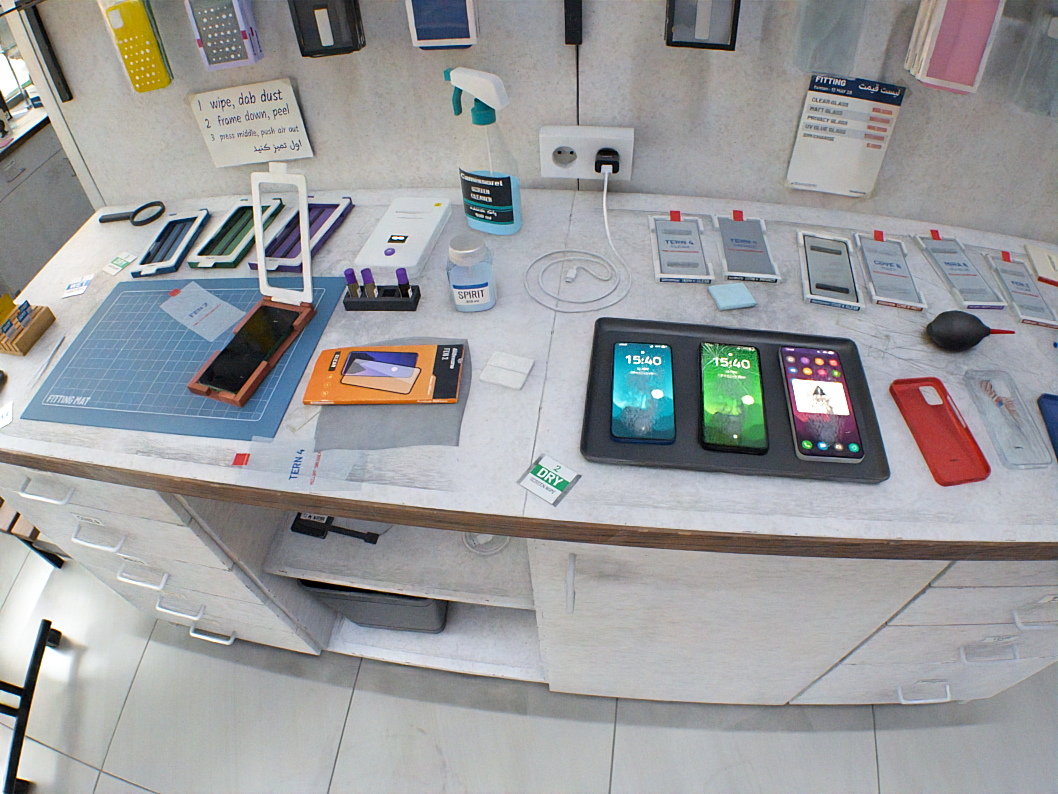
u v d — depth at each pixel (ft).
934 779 3.535
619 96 2.808
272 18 2.617
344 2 2.339
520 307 2.597
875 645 2.745
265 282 2.603
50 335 2.696
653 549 2.150
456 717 4.133
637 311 2.552
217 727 4.044
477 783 3.820
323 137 3.148
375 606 3.667
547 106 2.897
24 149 6.824
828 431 2.045
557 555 2.274
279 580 3.432
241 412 2.264
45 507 2.844
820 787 3.629
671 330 2.436
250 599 3.313
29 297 2.954
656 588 2.409
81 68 2.812
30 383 2.466
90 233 3.357
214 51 2.539
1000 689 3.366
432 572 3.195
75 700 4.096
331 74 2.851
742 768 3.781
